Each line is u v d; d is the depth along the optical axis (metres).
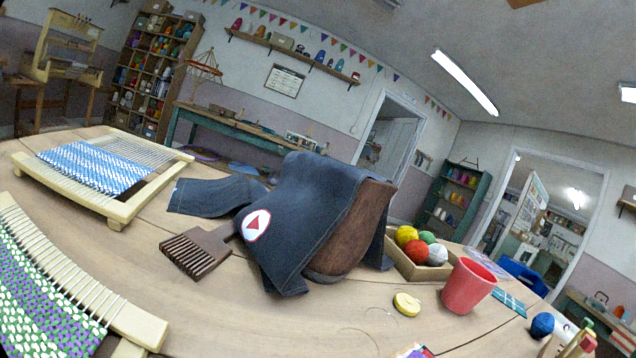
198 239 0.232
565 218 3.500
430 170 3.514
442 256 0.432
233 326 0.153
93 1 0.743
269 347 0.147
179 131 2.429
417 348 0.190
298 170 0.310
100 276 0.105
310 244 0.217
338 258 0.255
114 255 0.137
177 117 1.702
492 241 3.749
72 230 0.114
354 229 0.253
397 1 1.306
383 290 0.314
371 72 2.802
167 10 1.748
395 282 0.353
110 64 1.571
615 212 0.635
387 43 2.227
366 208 0.254
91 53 0.943
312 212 0.242
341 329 0.202
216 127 1.831
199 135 2.520
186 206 0.301
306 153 0.313
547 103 1.319
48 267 0.052
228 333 0.142
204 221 0.296
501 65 1.398
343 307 0.243
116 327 0.068
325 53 2.484
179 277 0.173
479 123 2.962
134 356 0.064
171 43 1.863
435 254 0.439
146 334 0.080
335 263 0.257
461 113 3.126
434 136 3.340
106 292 0.083
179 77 2.121
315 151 2.391
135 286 0.127
